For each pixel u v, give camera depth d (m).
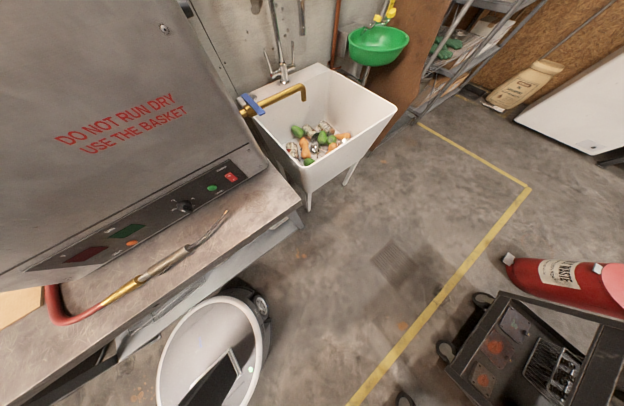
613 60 1.061
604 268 0.694
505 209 1.204
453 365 0.714
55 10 0.100
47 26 0.103
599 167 1.335
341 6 0.626
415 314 0.934
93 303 0.291
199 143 0.233
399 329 0.906
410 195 1.295
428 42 0.626
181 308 0.828
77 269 0.275
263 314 0.870
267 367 0.858
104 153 0.173
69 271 0.267
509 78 1.712
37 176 0.154
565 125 1.360
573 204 1.197
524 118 1.519
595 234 1.092
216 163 0.283
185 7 0.362
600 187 1.250
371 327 0.916
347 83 0.681
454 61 1.193
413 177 1.374
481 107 1.754
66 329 0.274
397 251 1.101
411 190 1.316
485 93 1.783
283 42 0.597
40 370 0.251
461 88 1.741
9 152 0.132
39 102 0.123
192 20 0.419
